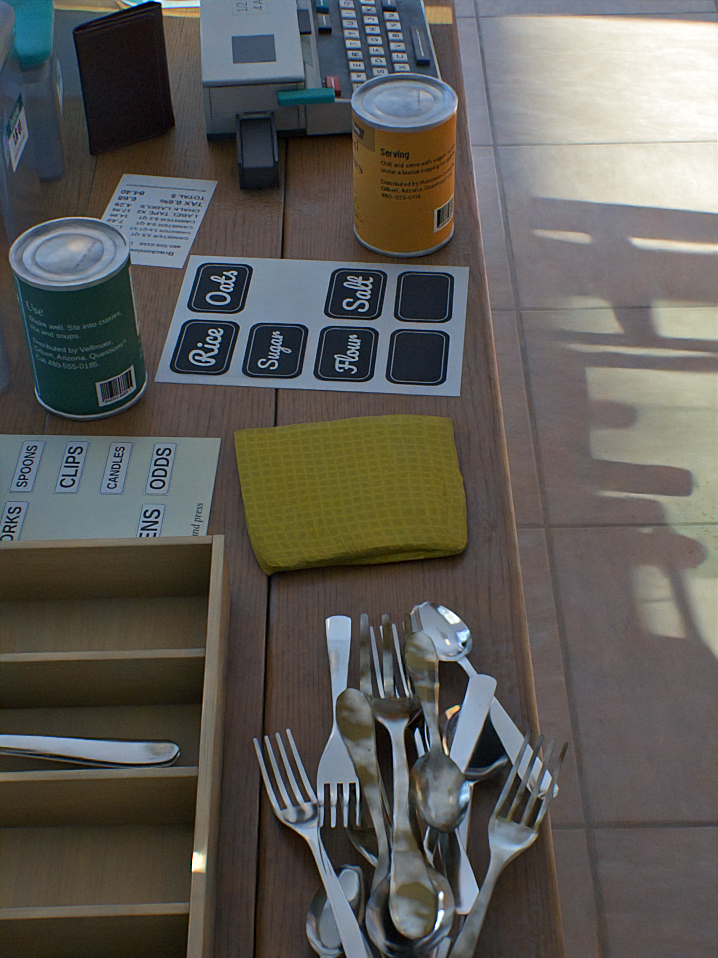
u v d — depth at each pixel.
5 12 1.145
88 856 0.832
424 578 0.979
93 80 1.291
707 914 1.662
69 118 1.377
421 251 1.221
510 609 0.960
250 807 0.860
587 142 2.748
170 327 1.163
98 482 1.044
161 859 0.830
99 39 1.272
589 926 1.654
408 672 0.917
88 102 1.300
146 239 1.244
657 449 2.181
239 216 1.266
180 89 1.410
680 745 1.819
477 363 1.129
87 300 1.026
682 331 2.367
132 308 1.064
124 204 1.279
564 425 2.219
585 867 1.705
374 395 1.105
